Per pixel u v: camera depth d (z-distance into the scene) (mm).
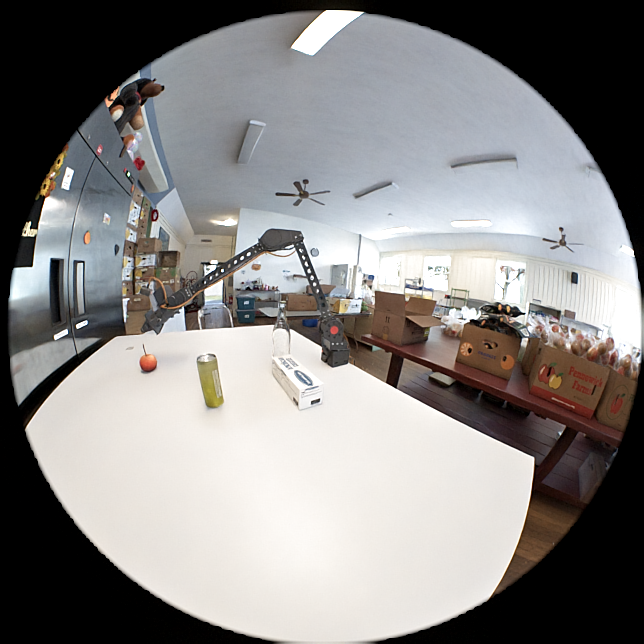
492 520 94
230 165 2409
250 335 1015
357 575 77
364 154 2205
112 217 476
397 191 3302
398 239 6946
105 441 143
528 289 3221
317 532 147
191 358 622
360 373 665
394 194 3474
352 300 2851
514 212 2160
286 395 491
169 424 282
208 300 9921
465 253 4933
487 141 925
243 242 5056
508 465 188
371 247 7985
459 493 177
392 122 1320
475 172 1715
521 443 726
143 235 2076
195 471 202
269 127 1551
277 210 5112
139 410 278
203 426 314
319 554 112
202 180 2706
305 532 145
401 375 2452
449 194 2762
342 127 1592
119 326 772
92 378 277
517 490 119
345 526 157
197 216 4797
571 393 288
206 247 7466
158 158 1243
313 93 948
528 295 3240
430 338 1576
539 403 428
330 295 3081
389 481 236
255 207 4761
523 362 830
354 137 1794
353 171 2802
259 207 4786
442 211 3653
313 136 1831
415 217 4528
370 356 3142
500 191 1818
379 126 1459
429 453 288
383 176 2811
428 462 265
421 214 4215
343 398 500
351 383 588
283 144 2009
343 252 7208
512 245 3327
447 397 1589
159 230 3182
